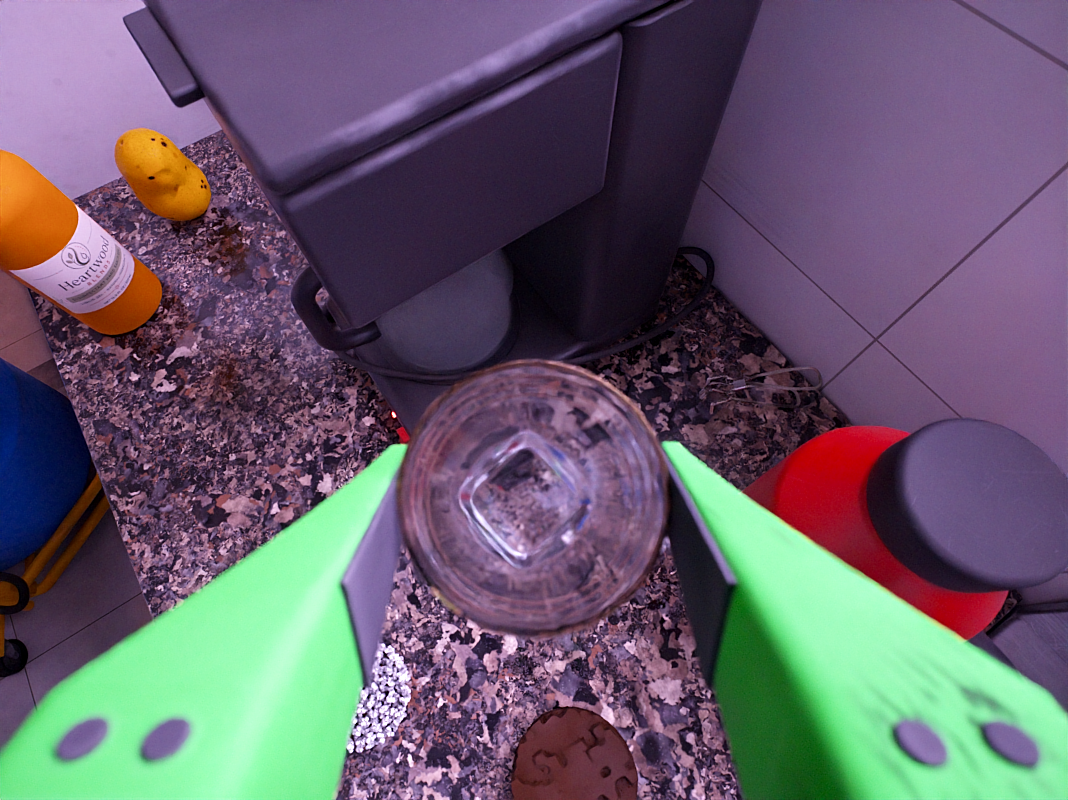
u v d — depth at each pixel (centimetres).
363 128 20.0
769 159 41.8
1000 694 5.6
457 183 24.5
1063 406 33.3
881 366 43.4
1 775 5.2
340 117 20.0
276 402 52.3
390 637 43.9
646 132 29.5
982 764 5.1
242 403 52.4
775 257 46.7
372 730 41.5
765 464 48.2
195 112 67.1
